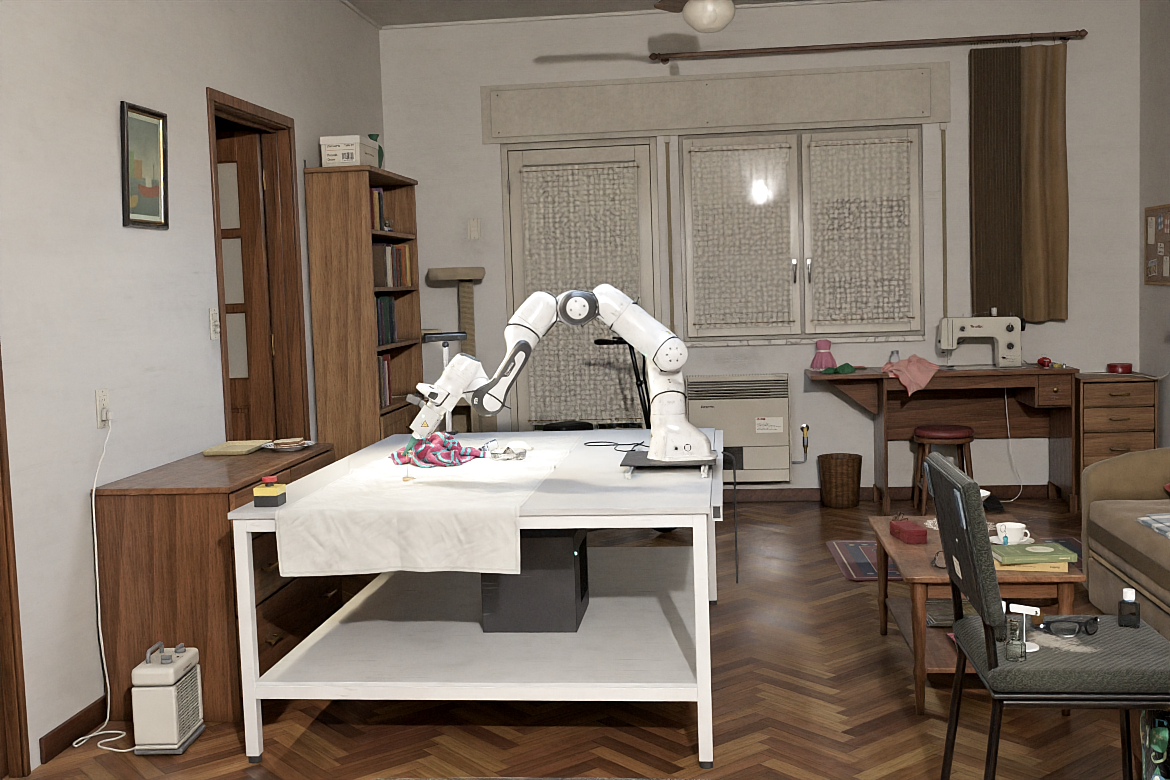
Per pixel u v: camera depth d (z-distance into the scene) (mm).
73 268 3684
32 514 3433
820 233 6893
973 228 6698
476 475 3841
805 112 6867
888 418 6921
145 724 3455
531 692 3289
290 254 5608
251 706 3383
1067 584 3502
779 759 3299
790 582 5197
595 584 4334
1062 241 6638
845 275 6907
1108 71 6693
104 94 3897
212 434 4655
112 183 3934
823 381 6998
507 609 3764
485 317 7183
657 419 3870
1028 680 2462
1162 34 6322
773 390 6879
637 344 3837
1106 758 3231
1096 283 6790
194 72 4576
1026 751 3296
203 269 4612
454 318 7204
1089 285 6795
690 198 6971
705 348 7057
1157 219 6422
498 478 3766
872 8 6803
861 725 3526
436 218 7168
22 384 3400
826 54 6850
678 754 3357
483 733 3565
